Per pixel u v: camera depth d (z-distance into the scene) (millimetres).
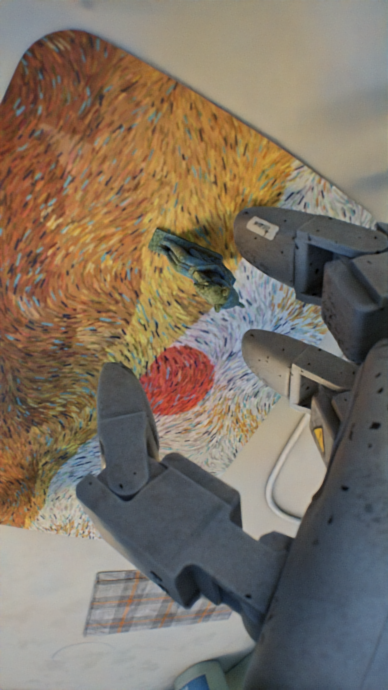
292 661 65
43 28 180
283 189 253
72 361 278
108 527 103
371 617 63
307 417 359
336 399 156
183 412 324
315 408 161
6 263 234
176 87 208
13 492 324
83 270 248
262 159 240
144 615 479
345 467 78
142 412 125
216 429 342
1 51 180
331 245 127
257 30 203
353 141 249
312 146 245
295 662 65
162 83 206
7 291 242
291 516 440
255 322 298
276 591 79
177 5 189
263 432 362
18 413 287
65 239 236
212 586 96
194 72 208
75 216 231
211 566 91
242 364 315
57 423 300
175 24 193
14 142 203
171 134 221
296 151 245
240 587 87
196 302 279
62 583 408
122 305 266
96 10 181
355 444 79
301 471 406
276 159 242
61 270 245
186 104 214
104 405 131
